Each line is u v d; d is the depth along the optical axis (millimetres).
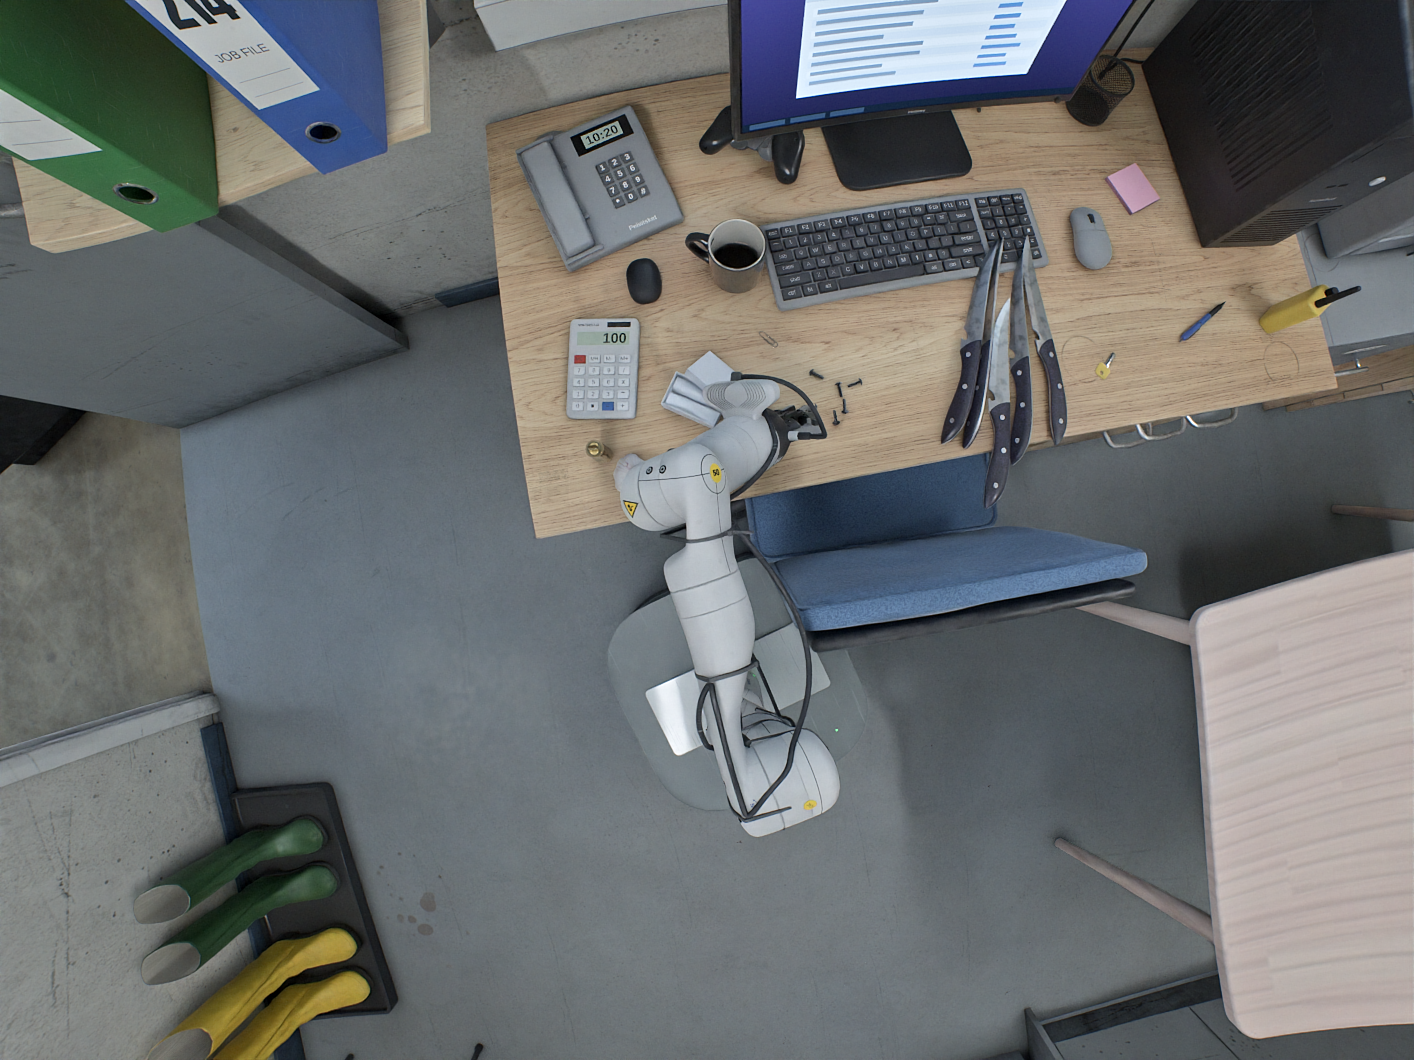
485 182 1187
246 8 376
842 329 969
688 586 630
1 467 1578
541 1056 1624
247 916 1401
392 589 1683
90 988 1191
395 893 1646
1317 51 694
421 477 1695
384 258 1366
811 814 637
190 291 1039
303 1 436
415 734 1667
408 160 1039
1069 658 1670
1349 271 994
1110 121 985
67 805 1197
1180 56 886
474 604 1681
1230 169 850
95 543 1694
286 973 1463
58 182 579
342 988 1545
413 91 580
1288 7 718
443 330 1712
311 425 1703
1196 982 1605
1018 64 773
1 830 1100
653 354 968
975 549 908
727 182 979
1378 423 1695
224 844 1561
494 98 942
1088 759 1658
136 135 484
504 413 1701
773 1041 1625
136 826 1323
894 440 962
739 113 804
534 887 1648
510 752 1665
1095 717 1663
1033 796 1655
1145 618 1182
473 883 1648
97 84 462
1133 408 963
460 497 1693
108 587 1688
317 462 1698
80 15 467
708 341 969
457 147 1047
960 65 765
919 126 971
